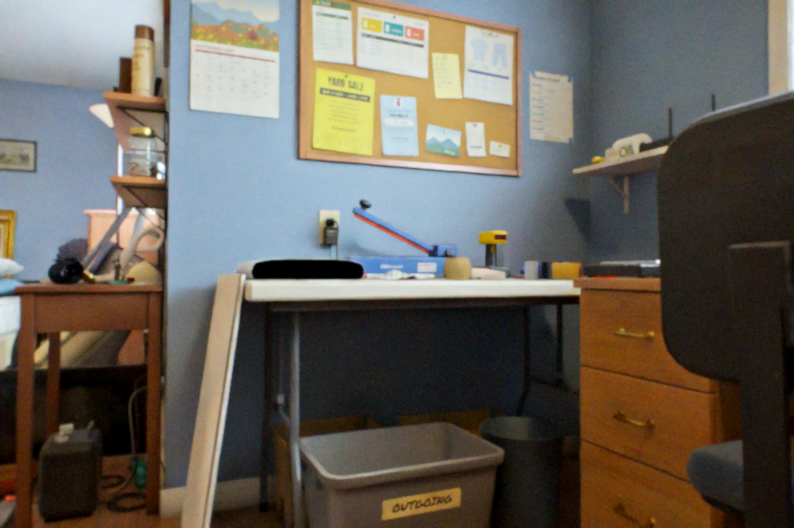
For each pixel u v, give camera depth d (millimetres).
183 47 1815
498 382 2244
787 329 744
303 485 1670
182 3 1816
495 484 1649
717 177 836
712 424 1157
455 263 1559
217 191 1847
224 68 1858
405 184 2104
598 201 2388
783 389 747
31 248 5019
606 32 2356
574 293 1619
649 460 1292
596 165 2117
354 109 2019
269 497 1881
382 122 2060
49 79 4977
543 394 2325
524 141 2310
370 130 2041
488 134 2233
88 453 1751
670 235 923
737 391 1184
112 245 2969
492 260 2021
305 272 1838
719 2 1877
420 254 2123
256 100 1895
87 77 4922
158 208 2471
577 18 2425
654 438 1280
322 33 1980
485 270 1666
